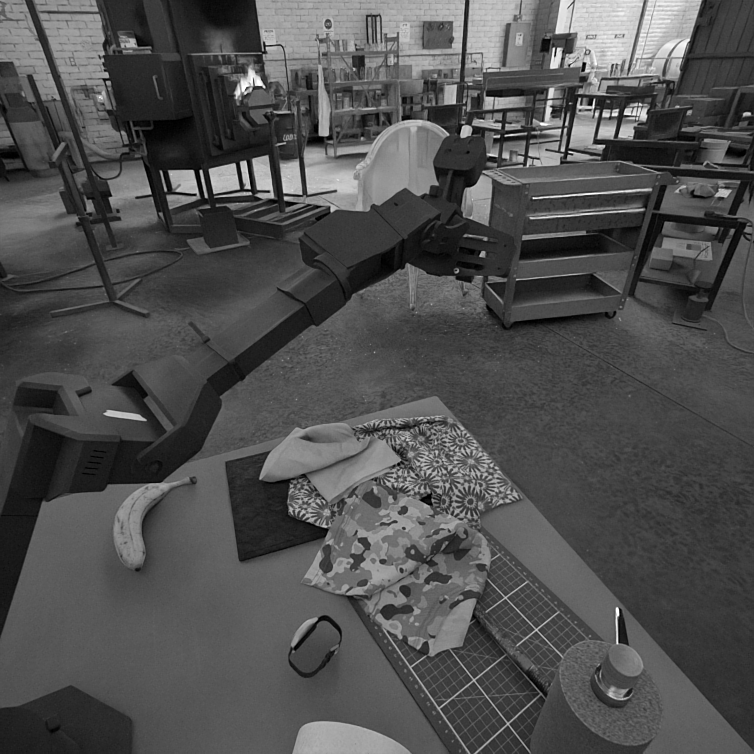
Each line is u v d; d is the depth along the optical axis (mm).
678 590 1349
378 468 762
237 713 505
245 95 3756
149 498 724
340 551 661
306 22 7999
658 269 2967
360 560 646
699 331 2567
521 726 486
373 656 549
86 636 578
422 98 9397
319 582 627
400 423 857
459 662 539
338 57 8434
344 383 2252
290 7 7797
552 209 2249
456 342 2539
